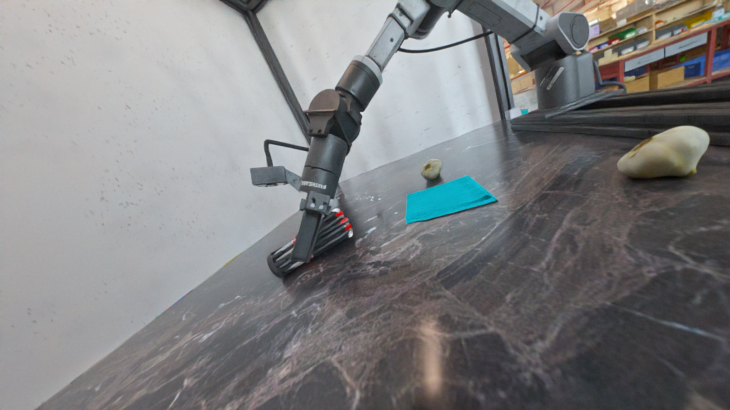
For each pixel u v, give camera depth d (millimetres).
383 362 102
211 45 567
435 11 250
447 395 78
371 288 161
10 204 211
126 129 340
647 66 2268
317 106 248
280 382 115
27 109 239
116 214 300
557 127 313
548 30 281
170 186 383
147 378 167
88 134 292
